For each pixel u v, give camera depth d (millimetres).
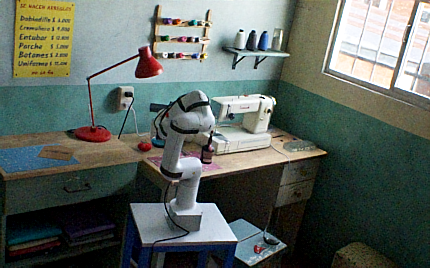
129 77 2496
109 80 2430
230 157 2558
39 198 1998
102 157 2161
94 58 2335
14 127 2211
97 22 2279
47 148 2142
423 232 2585
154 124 2000
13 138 2180
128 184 2265
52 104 2287
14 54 2091
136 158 2221
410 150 2596
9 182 1890
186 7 2565
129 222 2136
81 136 2295
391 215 2714
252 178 2894
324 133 3000
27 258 2151
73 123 2391
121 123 2567
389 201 2714
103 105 2460
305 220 3174
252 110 2650
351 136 2858
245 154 2635
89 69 2340
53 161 2038
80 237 2284
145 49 2250
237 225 2540
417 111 2549
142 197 2846
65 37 2206
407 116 2592
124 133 2602
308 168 2864
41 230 2157
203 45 2711
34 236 2118
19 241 2078
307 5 3012
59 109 2318
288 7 3040
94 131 2349
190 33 2641
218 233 2033
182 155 2468
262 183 2836
